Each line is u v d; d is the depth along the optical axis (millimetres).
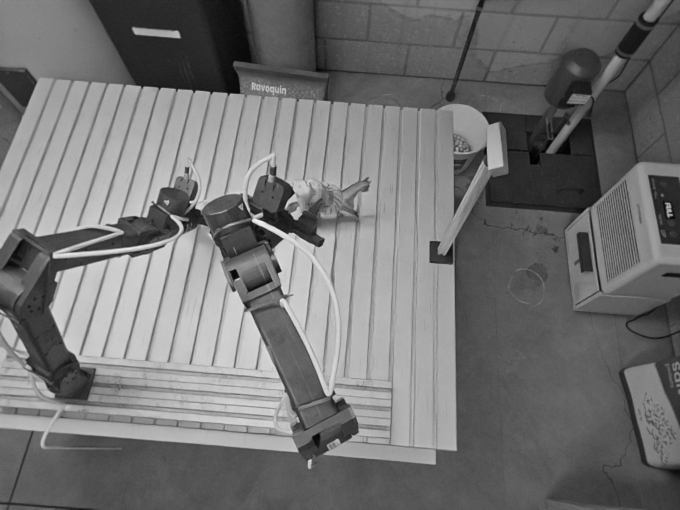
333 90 2358
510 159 2198
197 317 1159
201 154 1341
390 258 1228
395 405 1087
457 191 2147
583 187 2147
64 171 1311
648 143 2154
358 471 1695
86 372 1054
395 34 2171
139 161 1342
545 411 1786
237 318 1160
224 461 1700
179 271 1204
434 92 2365
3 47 1580
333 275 1220
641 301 1730
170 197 982
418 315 1171
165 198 978
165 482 1671
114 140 1354
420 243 1246
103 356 1131
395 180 1319
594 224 1783
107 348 1126
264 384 1061
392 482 1683
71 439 1720
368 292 1191
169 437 1056
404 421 1074
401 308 1177
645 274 1500
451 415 1081
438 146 1366
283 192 701
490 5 1999
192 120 1386
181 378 1063
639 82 2265
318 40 2240
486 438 1745
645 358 1870
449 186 1315
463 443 1737
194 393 1058
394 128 1388
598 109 2340
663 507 1671
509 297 1957
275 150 1351
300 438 605
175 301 1174
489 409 1784
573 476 1702
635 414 1755
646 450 1698
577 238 1837
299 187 806
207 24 1610
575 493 1681
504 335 1895
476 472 1701
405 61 2316
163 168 1321
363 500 1660
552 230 2079
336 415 615
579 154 2221
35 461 1691
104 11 1587
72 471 1680
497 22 2072
